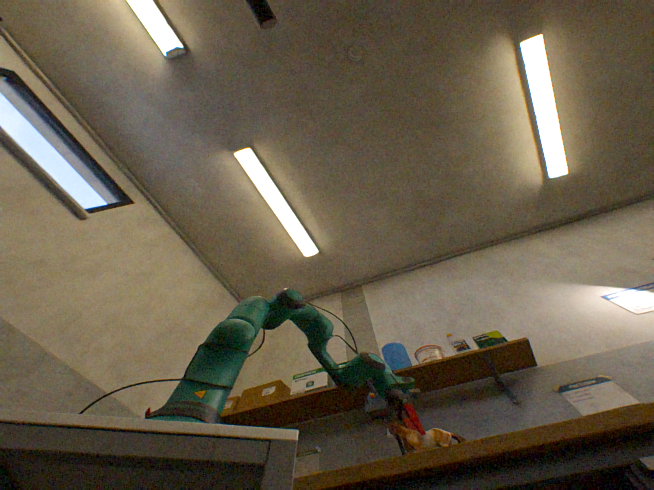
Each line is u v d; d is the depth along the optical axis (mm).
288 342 2311
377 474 638
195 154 2284
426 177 2398
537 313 1691
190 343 2040
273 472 314
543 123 2170
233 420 1509
